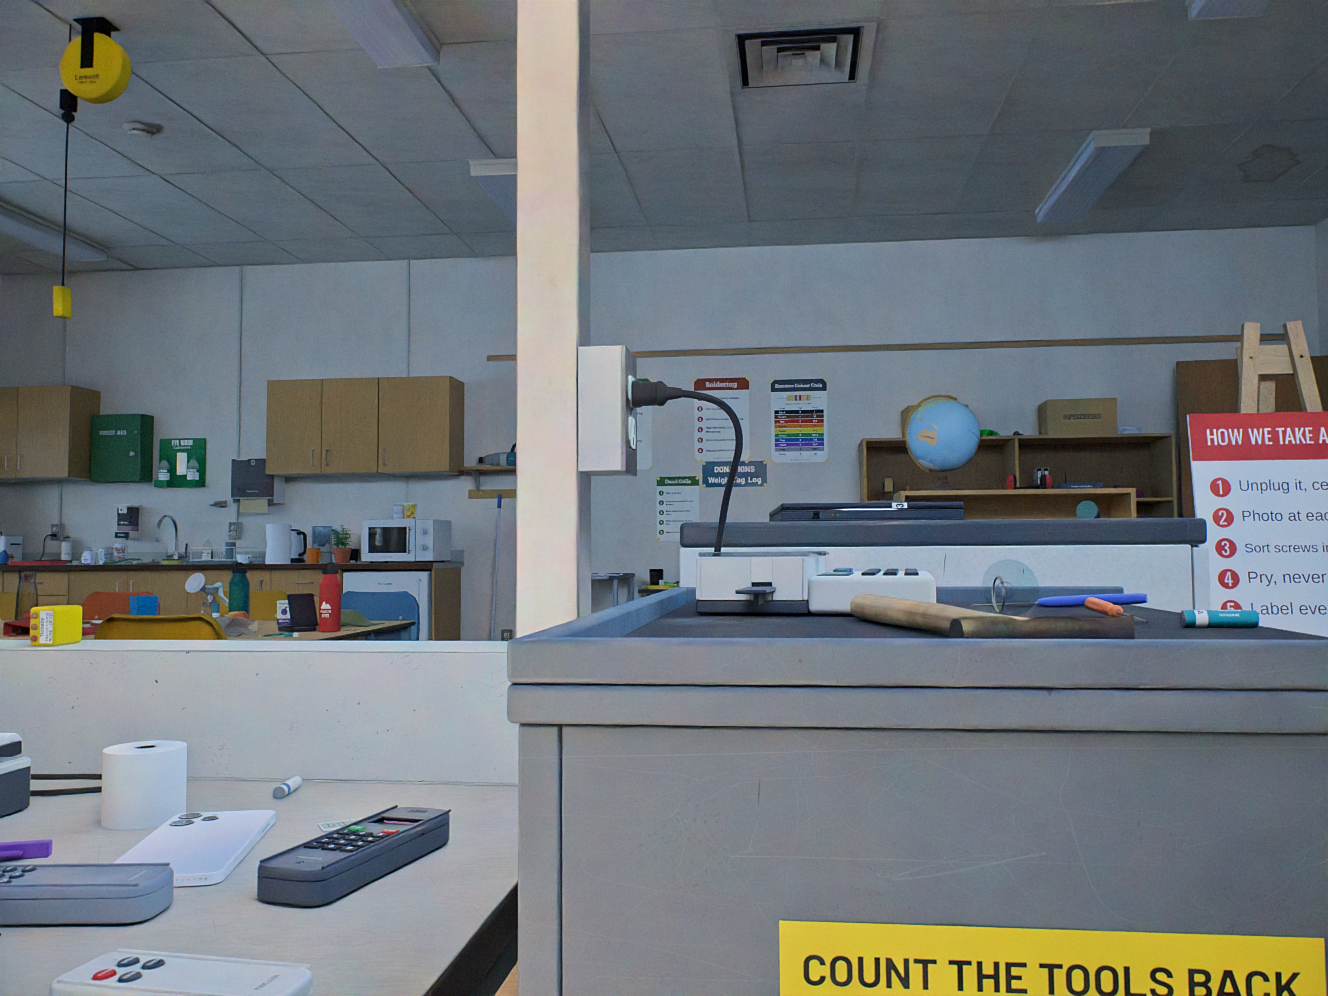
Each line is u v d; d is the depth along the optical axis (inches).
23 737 39.95
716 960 16.59
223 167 218.00
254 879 27.16
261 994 17.92
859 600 28.95
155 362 293.90
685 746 16.82
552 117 39.77
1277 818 15.79
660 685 16.85
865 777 16.49
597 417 38.75
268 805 35.10
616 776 16.92
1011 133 202.29
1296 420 96.99
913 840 16.35
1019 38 164.91
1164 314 264.33
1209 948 15.77
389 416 272.53
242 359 291.08
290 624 156.10
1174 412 262.79
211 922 24.02
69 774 39.28
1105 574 43.82
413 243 272.58
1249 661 15.80
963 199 240.83
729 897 16.62
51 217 249.50
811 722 16.48
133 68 173.25
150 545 291.13
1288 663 15.74
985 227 262.00
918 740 16.43
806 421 272.79
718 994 16.56
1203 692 15.88
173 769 32.89
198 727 39.20
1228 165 220.34
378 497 284.58
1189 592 43.41
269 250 278.09
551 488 39.00
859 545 45.09
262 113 191.07
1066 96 186.11
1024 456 265.65
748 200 240.79
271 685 38.97
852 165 219.22
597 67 173.88
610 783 16.93
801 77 177.15
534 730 17.11
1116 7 155.63
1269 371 99.20
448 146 207.36
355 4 147.26
